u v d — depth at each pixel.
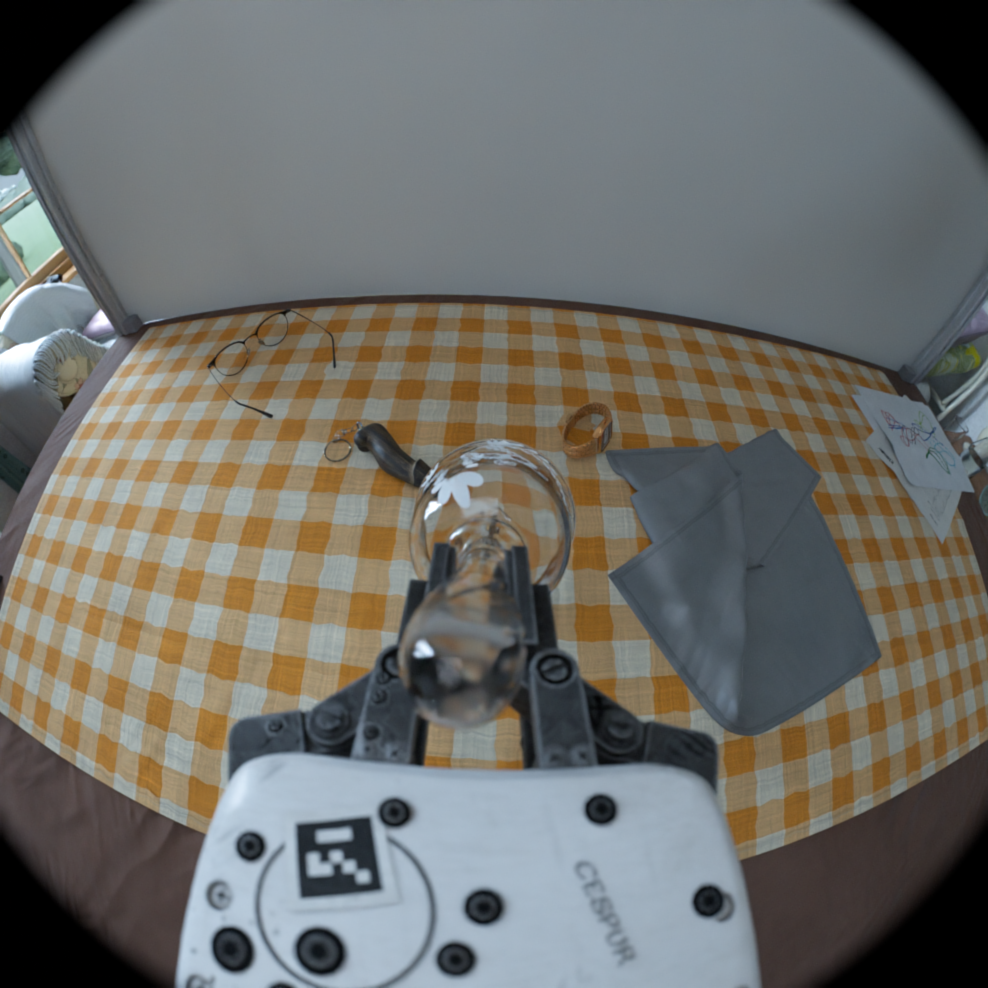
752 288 0.504
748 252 0.454
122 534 0.348
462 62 0.286
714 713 0.278
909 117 0.197
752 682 0.291
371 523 0.370
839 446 0.443
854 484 0.409
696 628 0.315
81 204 0.338
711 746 0.076
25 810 0.158
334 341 0.510
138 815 0.202
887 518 0.381
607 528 0.372
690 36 0.227
